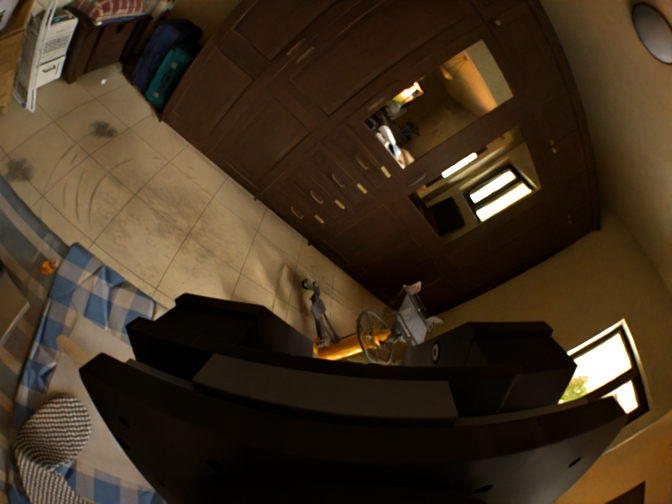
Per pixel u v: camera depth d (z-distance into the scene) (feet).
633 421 2.466
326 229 7.138
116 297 0.945
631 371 3.388
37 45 1.406
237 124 5.266
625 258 4.796
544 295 6.774
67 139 3.094
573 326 5.473
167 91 4.847
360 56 4.191
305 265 7.074
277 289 5.894
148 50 4.145
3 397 0.305
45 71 2.268
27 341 0.517
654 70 1.180
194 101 4.863
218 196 5.797
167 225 4.425
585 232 6.267
